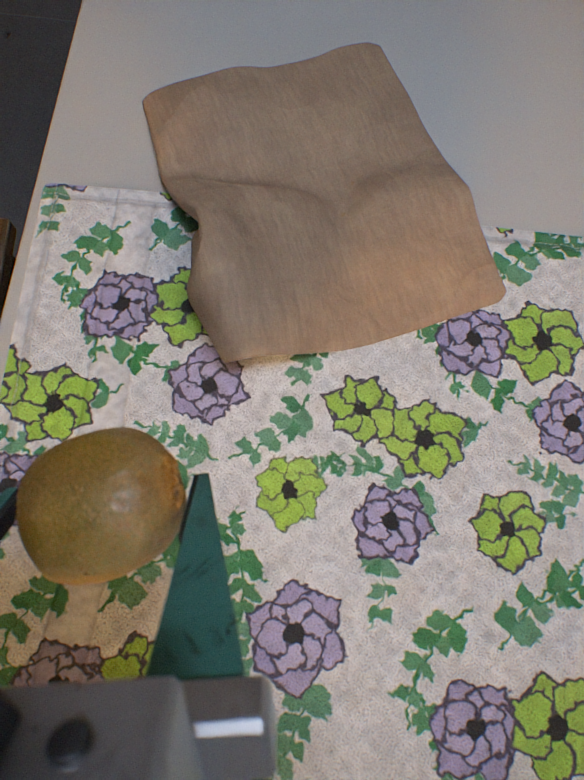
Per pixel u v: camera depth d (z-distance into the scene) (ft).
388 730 0.838
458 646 0.875
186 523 0.544
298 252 0.972
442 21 1.236
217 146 1.072
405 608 0.887
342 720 0.839
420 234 1.038
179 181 1.019
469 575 0.905
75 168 1.094
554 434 0.976
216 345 0.900
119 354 0.984
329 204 1.079
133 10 1.209
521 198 1.117
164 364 0.982
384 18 1.232
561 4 1.264
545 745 0.842
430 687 0.857
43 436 0.939
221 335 0.881
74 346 0.985
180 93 1.079
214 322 0.883
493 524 0.929
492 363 1.008
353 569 0.900
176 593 0.456
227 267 0.870
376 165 1.118
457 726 0.844
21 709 0.281
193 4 1.220
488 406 0.985
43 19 4.239
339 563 0.902
